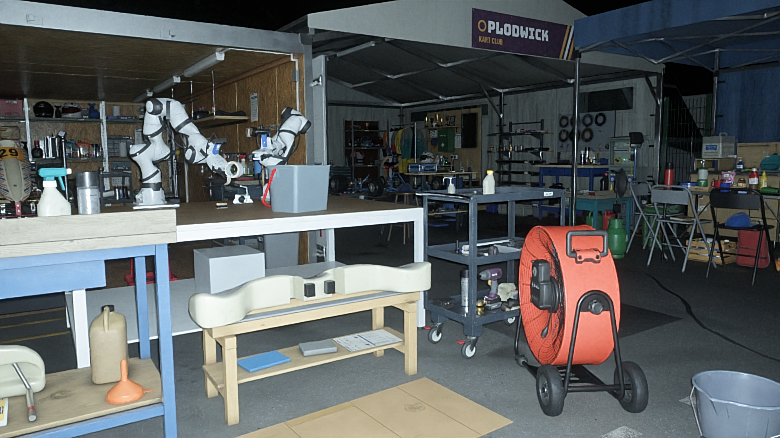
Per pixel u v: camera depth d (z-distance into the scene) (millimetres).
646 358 2907
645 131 7930
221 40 4366
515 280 4710
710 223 6630
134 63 5321
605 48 5810
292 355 2552
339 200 3892
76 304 2375
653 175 7824
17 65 5378
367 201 3791
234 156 6398
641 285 4498
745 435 1796
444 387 2557
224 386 2225
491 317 2901
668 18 4735
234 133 6499
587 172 8142
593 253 2307
